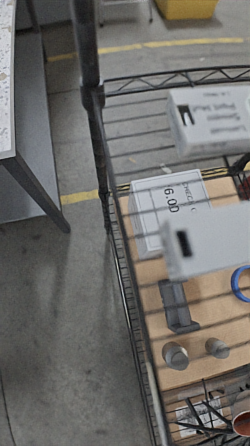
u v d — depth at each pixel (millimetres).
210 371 497
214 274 568
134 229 571
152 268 575
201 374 495
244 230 187
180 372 498
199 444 426
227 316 535
